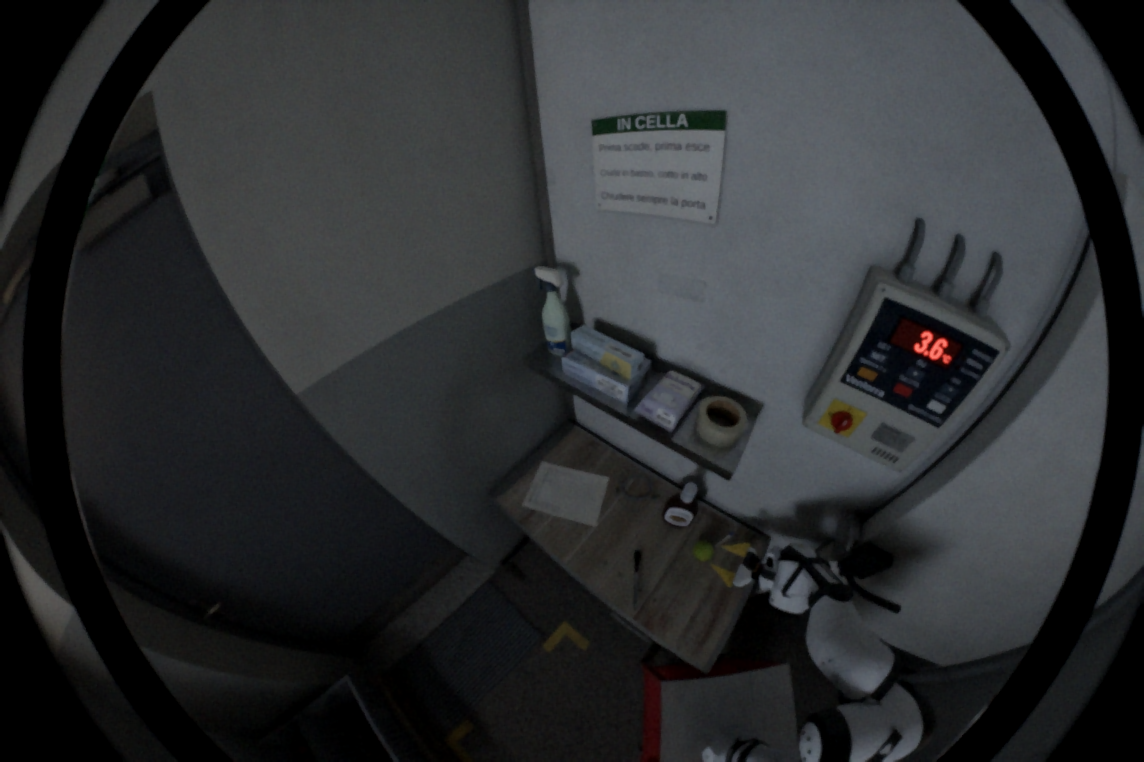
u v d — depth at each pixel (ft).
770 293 1.586
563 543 2.941
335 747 1.376
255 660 1.348
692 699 1.712
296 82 0.747
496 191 2.122
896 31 0.377
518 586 4.436
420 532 3.691
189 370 1.089
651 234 1.931
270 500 1.837
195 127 0.444
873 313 0.992
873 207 0.938
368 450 2.067
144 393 0.777
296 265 1.235
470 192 1.957
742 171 1.300
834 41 0.599
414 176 1.582
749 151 1.210
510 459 3.742
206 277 1.055
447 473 2.912
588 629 3.826
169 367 0.943
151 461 0.834
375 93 1.112
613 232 2.132
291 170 0.987
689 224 1.704
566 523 3.128
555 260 2.738
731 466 1.786
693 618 2.197
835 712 0.522
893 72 0.515
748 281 1.648
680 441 1.993
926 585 1.187
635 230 1.997
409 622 3.768
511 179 2.172
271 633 1.826
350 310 1.621
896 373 1.010
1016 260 0.472
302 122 0.899
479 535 3.824
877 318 0.985
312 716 1.577
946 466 1.010
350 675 2.195
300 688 1.662
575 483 3.534
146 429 0.801
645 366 2.358
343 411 1.799
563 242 2.541
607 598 2.450
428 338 2.205
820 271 1.303
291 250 1.178
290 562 2.075
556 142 1.945
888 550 1.405
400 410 2.216
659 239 1.913
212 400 1.285
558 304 2.543
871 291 1.006
